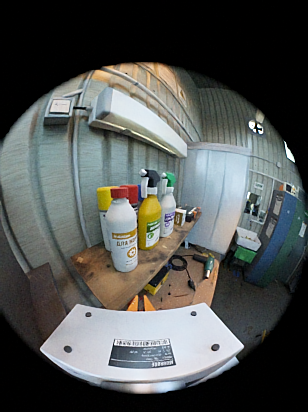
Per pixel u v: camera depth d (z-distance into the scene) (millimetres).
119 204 187
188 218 548
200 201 1187
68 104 90
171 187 345
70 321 52
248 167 1025
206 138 1294
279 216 656
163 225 384
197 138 1006
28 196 150
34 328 53
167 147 429
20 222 145
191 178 1111
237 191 1255
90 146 230
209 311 66
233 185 1269
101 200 248
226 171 1315
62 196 226
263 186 942
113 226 191
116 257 227
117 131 258
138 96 233
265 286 905
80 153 218
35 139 107
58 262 263
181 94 421
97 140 237
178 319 65
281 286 698
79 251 316
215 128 1075
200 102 893
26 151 101
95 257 293
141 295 565
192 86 512
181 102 474
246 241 1186
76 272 320
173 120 485
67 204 245
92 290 192
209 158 1440
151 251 330
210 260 728
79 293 354
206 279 617
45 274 181
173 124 501
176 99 395
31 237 177
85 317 62
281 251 671
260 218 1111
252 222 1288
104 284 211
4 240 86
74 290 324
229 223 1627
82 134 194
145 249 329
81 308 72
